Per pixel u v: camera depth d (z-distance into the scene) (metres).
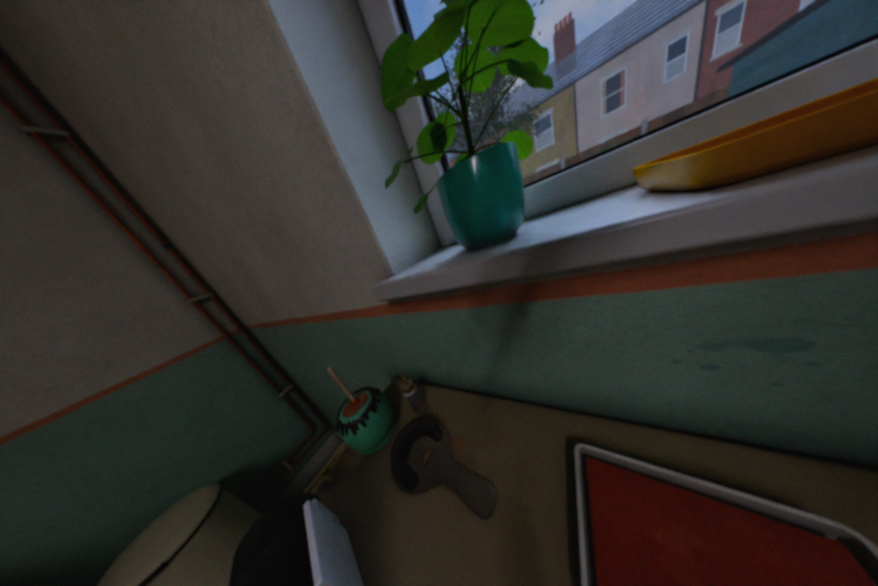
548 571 0.149
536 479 0.200
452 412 0.307
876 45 0.149
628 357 0.189
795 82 0.169
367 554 0.195
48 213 0.649
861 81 0.157
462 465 0.235
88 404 0.673
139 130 0.442
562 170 0.287
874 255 0.103
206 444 0.881
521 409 0.271
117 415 0.715
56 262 0.652
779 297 0.126
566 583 0.142
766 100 0.179
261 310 0.719
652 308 0.160
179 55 0.267
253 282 0.602
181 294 0.863
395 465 0.245
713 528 0.134
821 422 0.147
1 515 0.558
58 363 0.640
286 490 1.094
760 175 0.105
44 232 0.641
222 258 0.626
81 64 0.413
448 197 0.202
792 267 0.118
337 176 0.244
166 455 0.792
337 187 0.253
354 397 0.294
